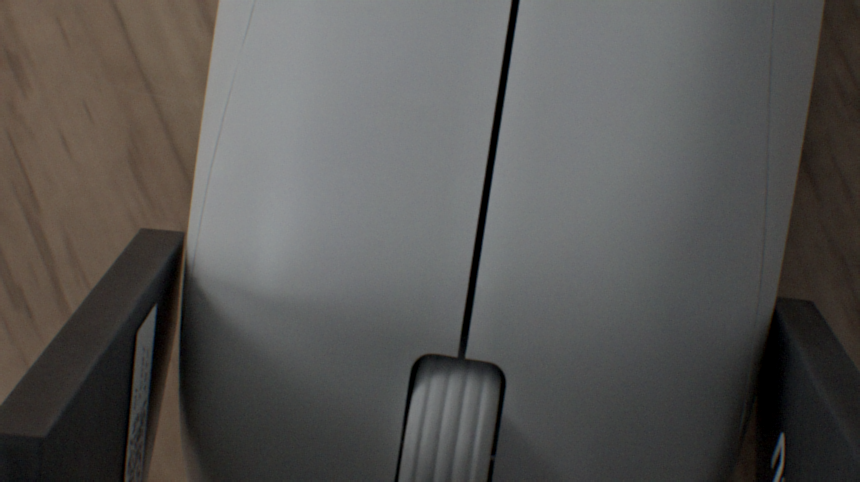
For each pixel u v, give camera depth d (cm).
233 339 22.4
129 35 25.8
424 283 21.9
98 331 19.8
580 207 21.8
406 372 22.0
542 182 21.8
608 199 21.8
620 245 21.8
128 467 21.4
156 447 25.2
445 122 21.8
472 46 21.9
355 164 21.9
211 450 22.8
